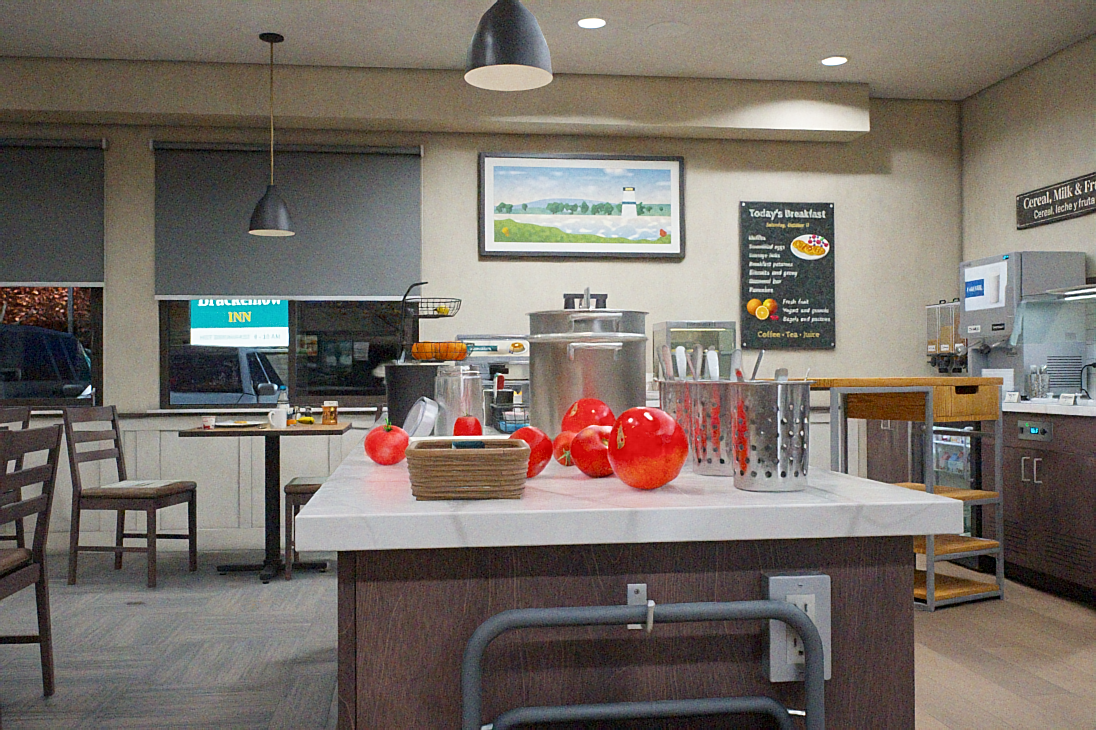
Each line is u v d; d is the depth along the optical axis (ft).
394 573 3.620
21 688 10.732
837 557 3.829
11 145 18.763
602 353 6.522
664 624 3.742
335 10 15.859
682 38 17.280
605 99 19.318
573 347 6.301
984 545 14.517
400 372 8.007
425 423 6.630
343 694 3.598
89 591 15.595
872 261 20.992
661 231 20.339
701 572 3.762
